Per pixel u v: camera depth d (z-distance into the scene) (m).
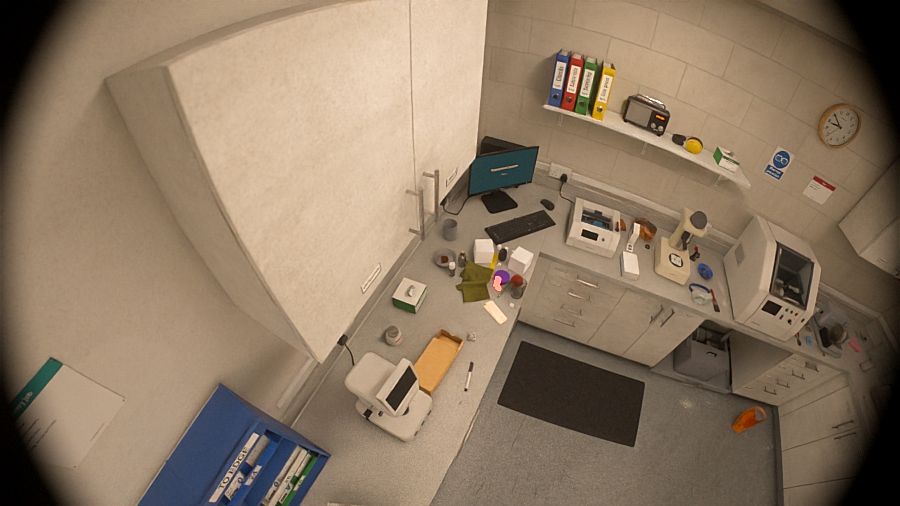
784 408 1.581
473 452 1.825
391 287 1.597
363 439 1.096
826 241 1.251
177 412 0.572
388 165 0.644
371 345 1.381
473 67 0.858
